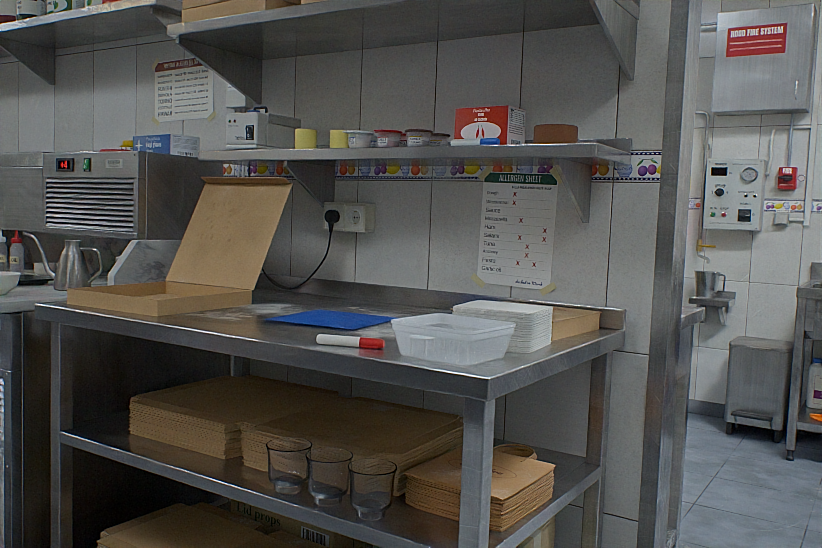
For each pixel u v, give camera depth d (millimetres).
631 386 1835
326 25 1947
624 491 1857
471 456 1261
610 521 1879
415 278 2158
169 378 2345
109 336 2153
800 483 3400
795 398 3694
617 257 1840
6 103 3244
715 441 4018
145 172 2227
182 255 2185
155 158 2252
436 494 1455
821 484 3397
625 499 1856
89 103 2933
